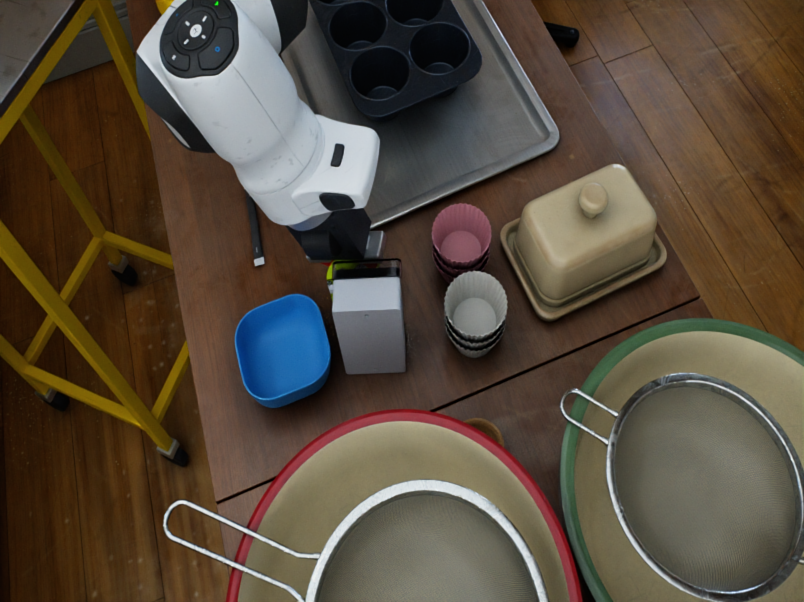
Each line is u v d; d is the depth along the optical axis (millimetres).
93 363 1342
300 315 804
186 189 920
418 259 844
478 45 991
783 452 591
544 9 2375
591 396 620
